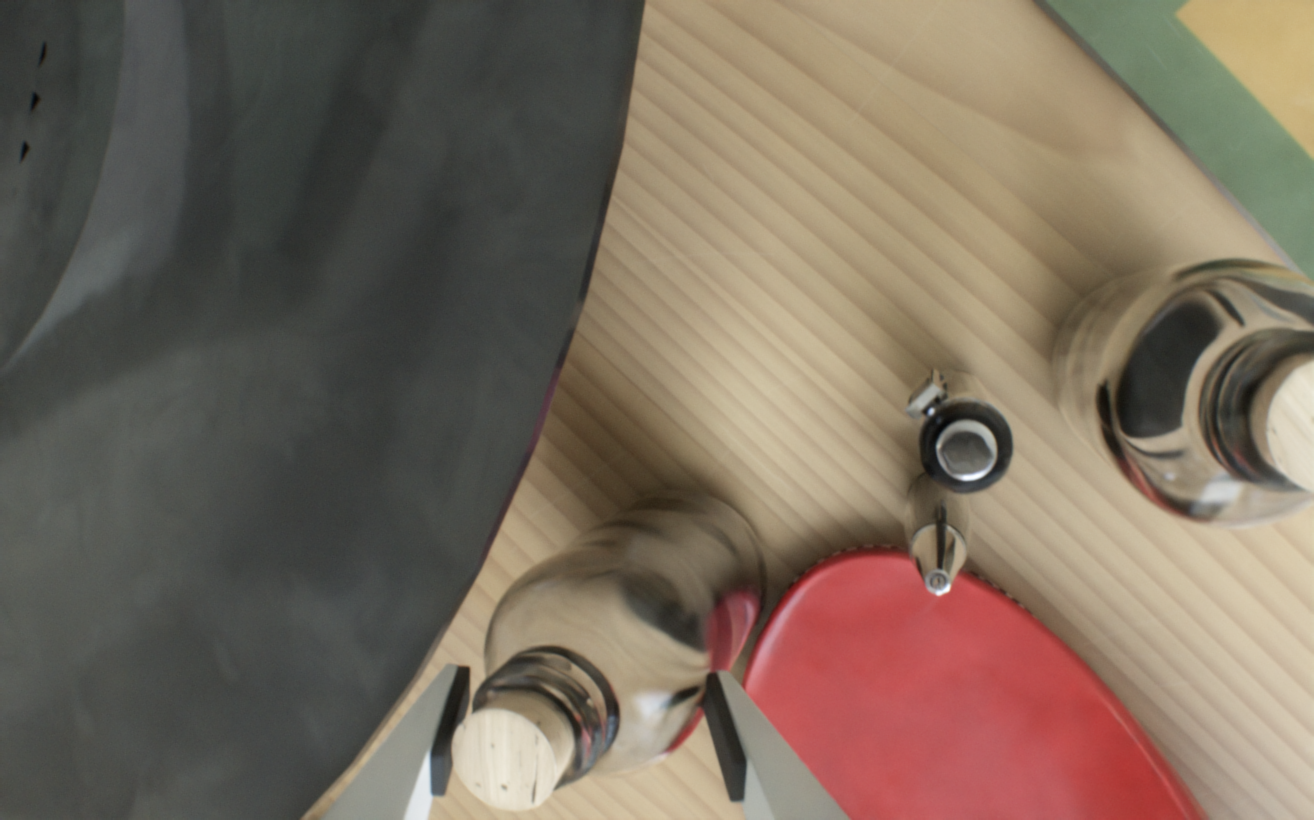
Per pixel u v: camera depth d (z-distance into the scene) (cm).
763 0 20.4
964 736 20.4
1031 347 19.8
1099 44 18.1
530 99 14.9
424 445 16.1
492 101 15.1
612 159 14.5
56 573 21.1
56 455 21.6
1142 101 18.2
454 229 15.5
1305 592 18.8
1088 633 20.1
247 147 18.4
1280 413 9.7
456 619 24.0
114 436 20.5
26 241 22.6
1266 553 18.9
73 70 21.6
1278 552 18.9
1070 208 19.2
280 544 17.6
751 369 21.4
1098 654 20.1
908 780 20.8
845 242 20.5
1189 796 17.5
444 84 15.5
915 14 19.6
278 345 17.8
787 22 20.3
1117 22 18.0
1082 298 19.4
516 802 12.6
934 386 13.1
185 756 18.5
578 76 14.7
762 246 21.0
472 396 15.7
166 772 18.7
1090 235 19.2
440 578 16.3
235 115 18.7
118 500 20.2
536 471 23.0
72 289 22.0
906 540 16.9
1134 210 18.9
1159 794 17.8
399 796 10.8
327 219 17.1
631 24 14.3
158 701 19.0
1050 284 19.5
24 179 22.4
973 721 20.3
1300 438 9.6
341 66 16.9
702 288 21.5
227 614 18.2
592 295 22.1
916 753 20.7
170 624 19.0
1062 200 19.3
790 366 21.2
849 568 20.6
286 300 17.7
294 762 17.6
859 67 20.0
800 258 20.8
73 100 21.7
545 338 15.3
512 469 15.7
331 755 17.4
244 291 18.4
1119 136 18.8
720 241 21.2
